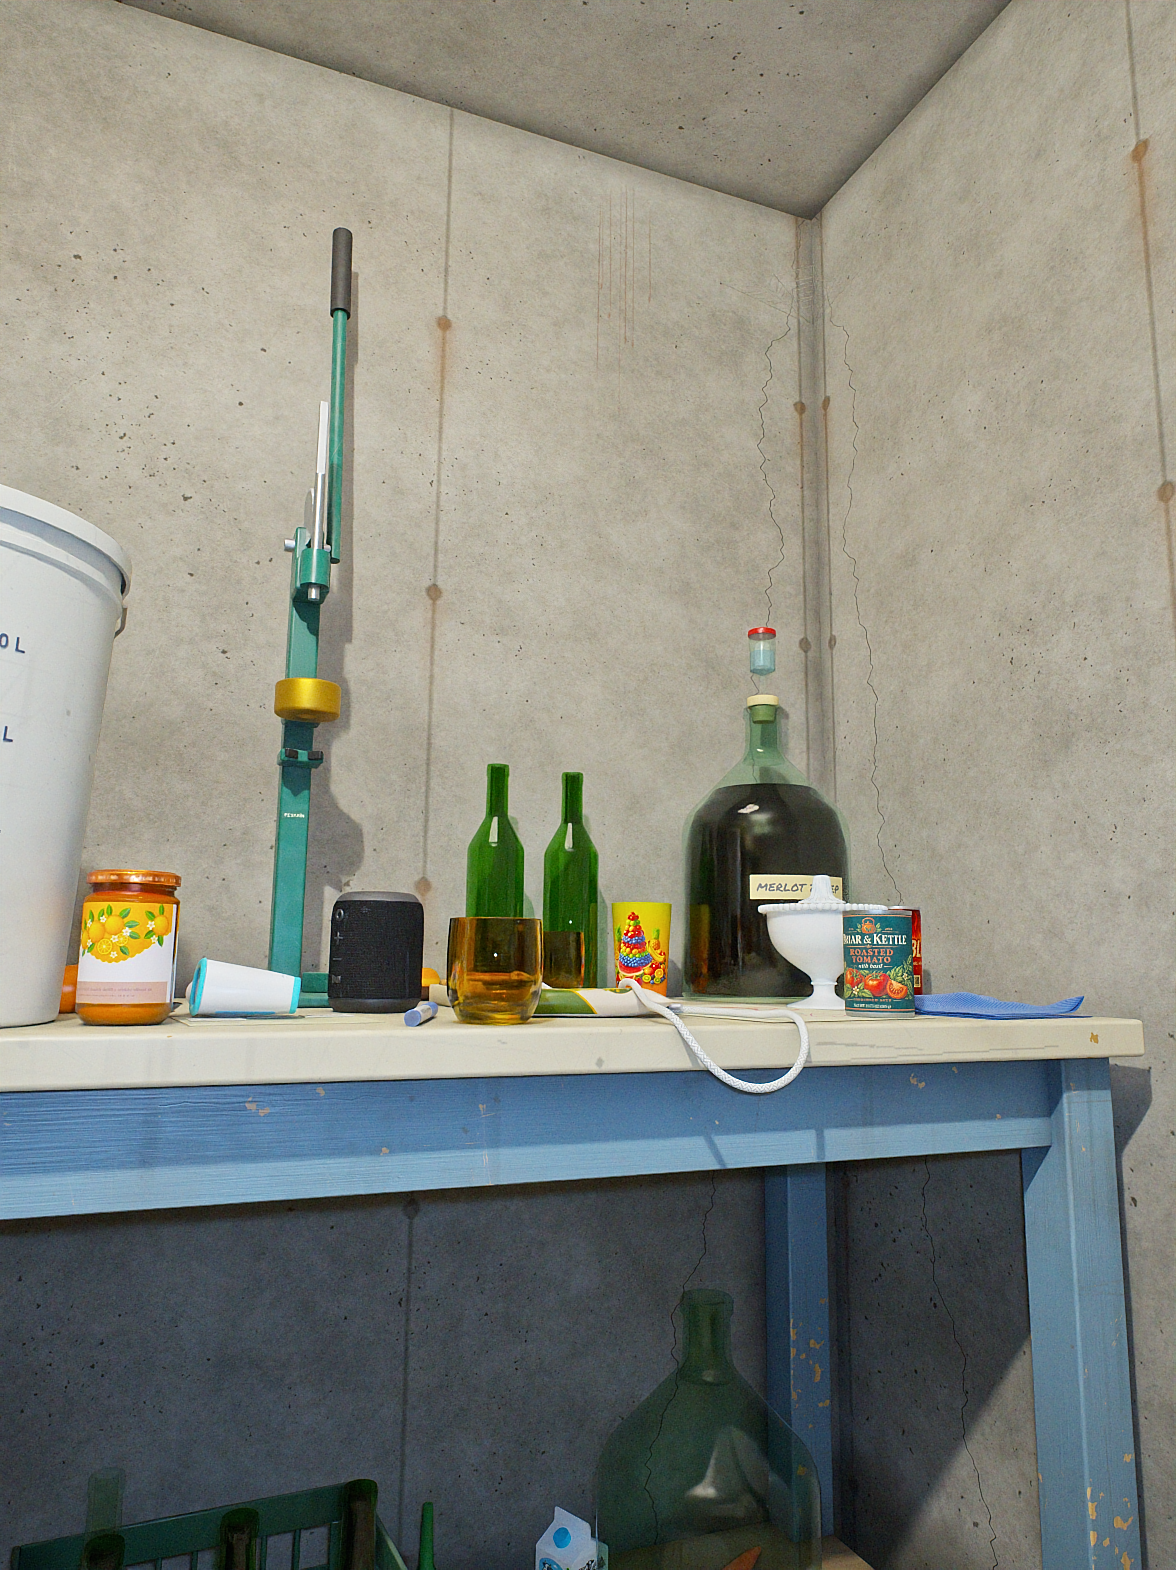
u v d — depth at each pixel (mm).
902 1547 1408
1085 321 1269
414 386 1529
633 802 1566
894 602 1566
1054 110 1341
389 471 1497
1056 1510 1025
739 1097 940
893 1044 951
